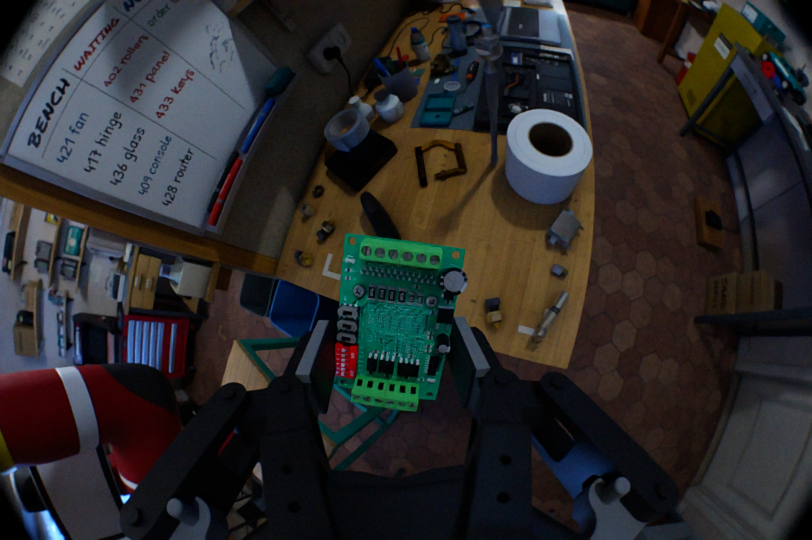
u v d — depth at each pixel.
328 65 0.479
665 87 0.922
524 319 0.390
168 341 1.562
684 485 0.483
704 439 0.527
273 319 1.087
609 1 1.011
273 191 0.518
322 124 0.591
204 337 1.876
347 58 0.563
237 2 0.192
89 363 0.785
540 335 0.341
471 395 0.078
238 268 0.511
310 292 1.311
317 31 0.421
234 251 0.457
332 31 0.430
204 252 0.384
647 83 0.988
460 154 0.467
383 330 0.103
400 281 0.099
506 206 0.434
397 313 0.102
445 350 0.093
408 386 0.105
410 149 0.523
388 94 0.479
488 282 0.421
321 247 0.547
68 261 0.648
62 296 0.600
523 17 0.492
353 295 0.101
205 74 0.245
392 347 0.105
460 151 0.469
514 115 0.433
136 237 0.240
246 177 0.435
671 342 0.791
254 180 0.458
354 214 0.534
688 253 0.817
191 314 1.693
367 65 0.655
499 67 0.465
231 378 0.533
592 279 1.019
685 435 0.609
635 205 0.981
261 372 0.503
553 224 0.374
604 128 1.093
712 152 0.751
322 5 0.381
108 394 0.115
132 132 0.173
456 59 0.537
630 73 1.046
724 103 0.424
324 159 0.605
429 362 0.104
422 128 0.526
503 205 0.436
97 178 0.142
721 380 0.575
